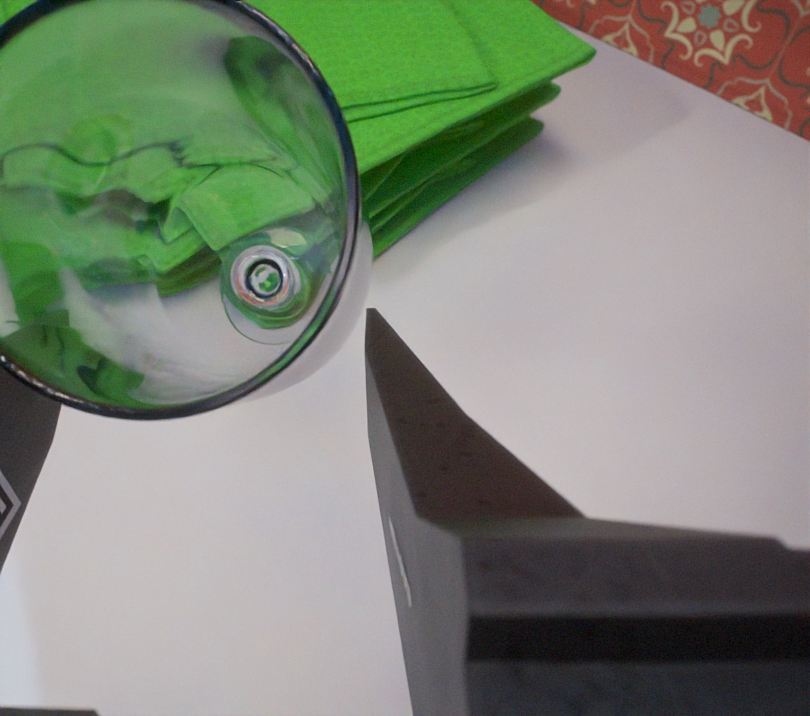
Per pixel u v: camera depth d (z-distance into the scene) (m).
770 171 0.491
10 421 0.112
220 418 0.375
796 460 0.366
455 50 0.398
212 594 0.324
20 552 0.334
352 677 0.305
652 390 0.389
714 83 0.535
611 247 0.448
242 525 0.342
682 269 0.438
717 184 0.482
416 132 0.377
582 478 0.359
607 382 0.391
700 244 0.450
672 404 0.384
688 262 0.442
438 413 0.090
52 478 0.355
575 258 0.442
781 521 0.347
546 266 0.438
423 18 0.411
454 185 0.468
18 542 0.336
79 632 0.314
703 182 0.483
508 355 0.400
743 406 0.384
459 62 0.394
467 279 0.432
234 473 0.358
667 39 0.540
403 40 0.400
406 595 0.089
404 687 0.303
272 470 0.359
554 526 0.060
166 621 0.317
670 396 0.386
